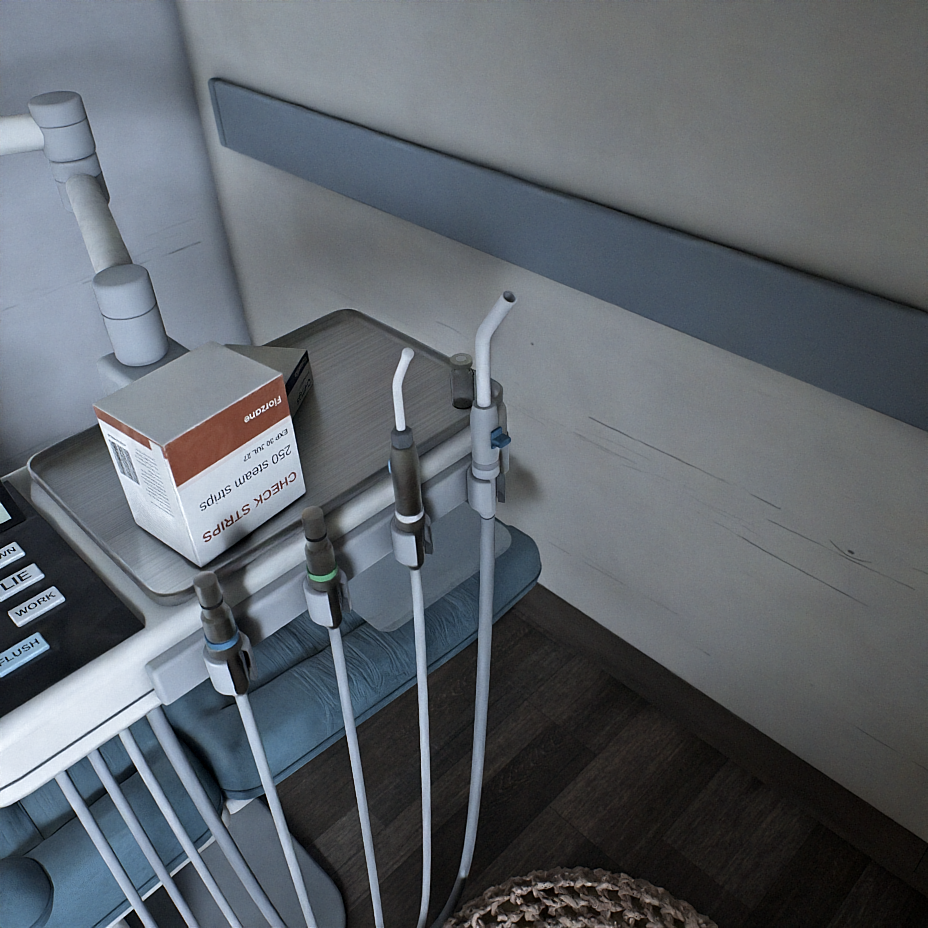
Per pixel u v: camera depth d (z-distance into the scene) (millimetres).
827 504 1236
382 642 1142
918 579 1186
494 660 1850
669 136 1142
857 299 1034
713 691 1618
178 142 1962
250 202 1992
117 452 664
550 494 1694
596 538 1655
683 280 1200
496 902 1107
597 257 1291
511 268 1475
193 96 1941
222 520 677
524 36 1233
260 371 672
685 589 1540
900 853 1457
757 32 998
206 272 2153
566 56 1198
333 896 1452
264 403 666
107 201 1110
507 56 1271
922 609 1204
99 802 933
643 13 1088
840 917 1424
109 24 1756
